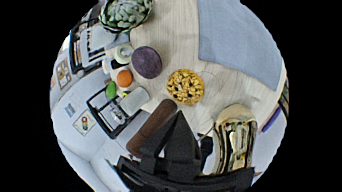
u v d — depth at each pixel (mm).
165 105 188
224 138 89
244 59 67
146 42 138
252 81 78
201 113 185
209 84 134
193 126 231
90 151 845
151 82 206
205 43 90
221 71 108
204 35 82
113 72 288
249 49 50
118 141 1080
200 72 130
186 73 135
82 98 797
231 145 70
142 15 59
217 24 58
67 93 383
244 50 58
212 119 178
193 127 234
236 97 115
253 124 62
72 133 425
